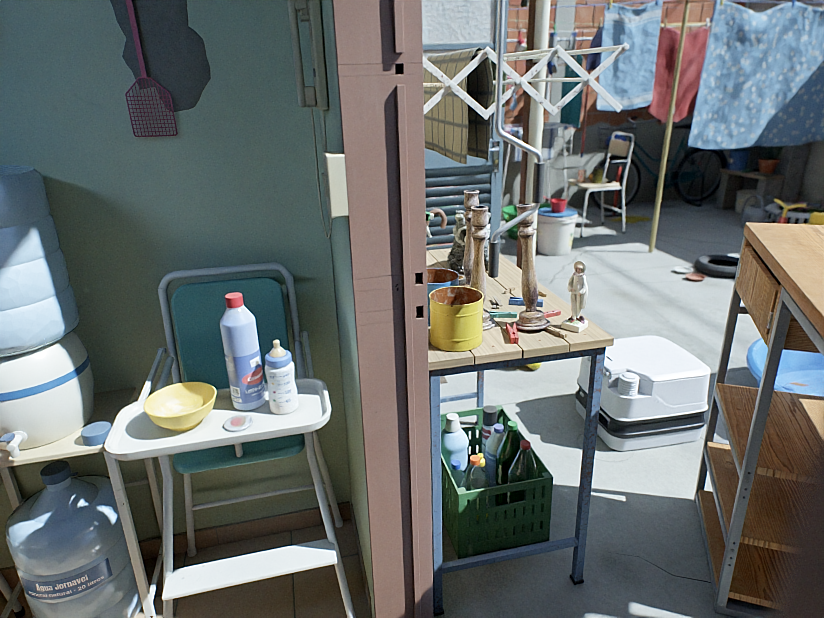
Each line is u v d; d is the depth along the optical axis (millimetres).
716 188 6389
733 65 4364
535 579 1728
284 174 1525
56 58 1327
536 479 1765
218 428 1166
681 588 1693
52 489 1491
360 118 1046
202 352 1520
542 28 3174
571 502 2029
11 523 1486
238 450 1357
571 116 5635
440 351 1365
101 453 1689
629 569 1758
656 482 2121
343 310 1470
